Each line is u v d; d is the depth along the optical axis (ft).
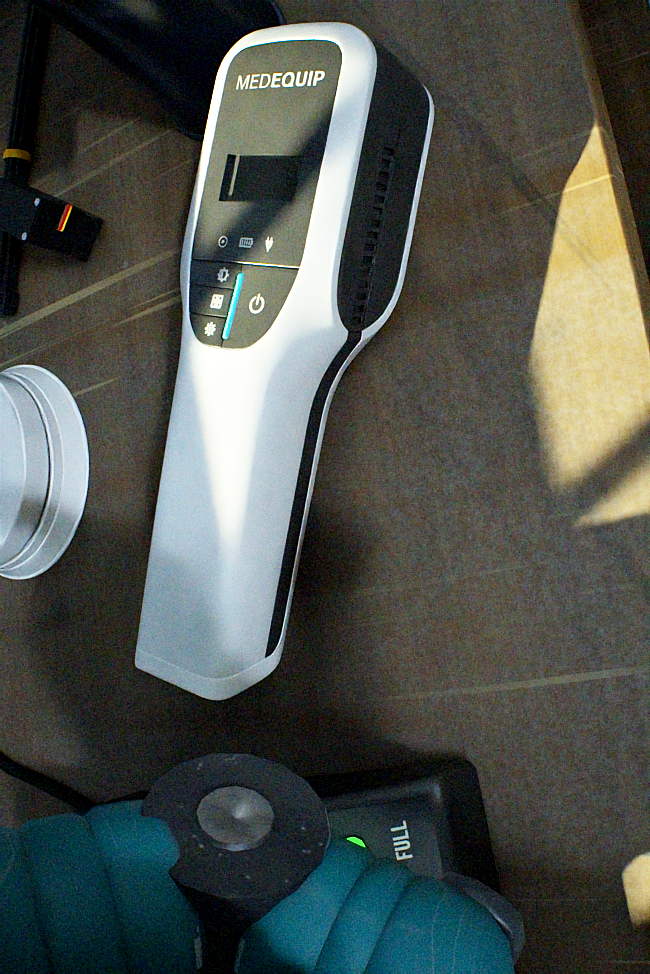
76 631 1.321
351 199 0.900
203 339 0.953
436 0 1.038
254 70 0.943
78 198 1.352
